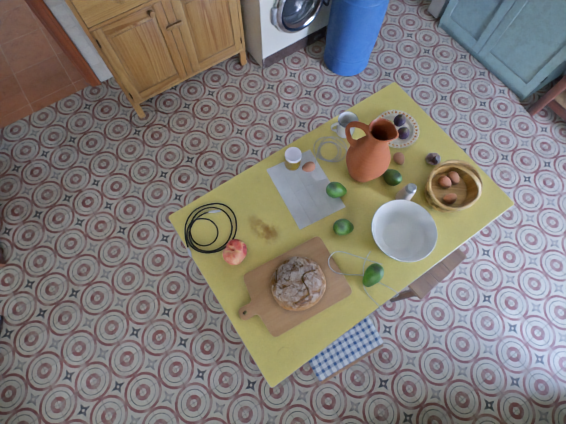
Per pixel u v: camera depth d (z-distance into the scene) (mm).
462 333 1896
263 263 1261
